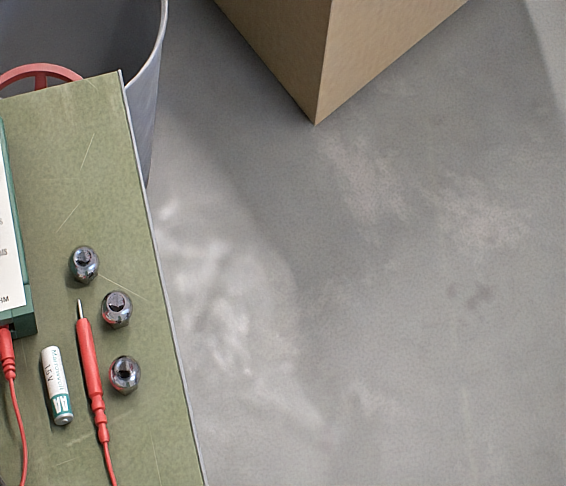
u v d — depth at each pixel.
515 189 2.135
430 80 2.202
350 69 2.103
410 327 2.032
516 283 2.072
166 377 1.029
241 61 2.191
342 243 2.078
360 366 2.002
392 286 2.056
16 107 1.110
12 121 1.105
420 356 2.015
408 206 2.110
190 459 1.006
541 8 2.275
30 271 1.055
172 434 1.012
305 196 2.104
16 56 2.007
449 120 2.175
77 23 2.017
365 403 1.981
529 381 2.011
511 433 1.977
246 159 2.122
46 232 1.069
